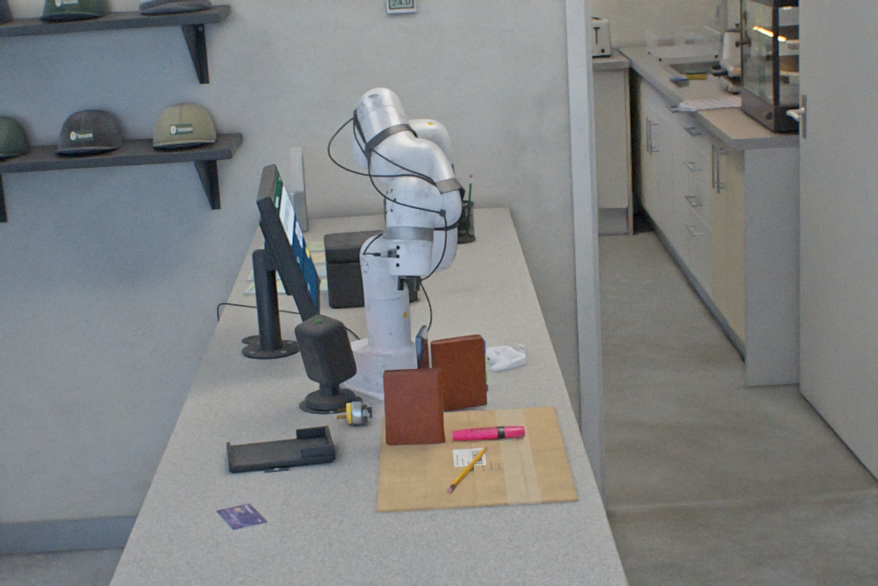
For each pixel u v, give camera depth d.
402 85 4.308
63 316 4.455
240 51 4.276
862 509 4.575
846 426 5.051
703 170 6.315
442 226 2.587
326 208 4.391
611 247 7.929
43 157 4.122
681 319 6.604
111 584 2.122
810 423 5.300
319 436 2.607
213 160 4.348
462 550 2.166
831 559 4.262
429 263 2.555
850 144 4.803
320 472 2.486
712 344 6.236
